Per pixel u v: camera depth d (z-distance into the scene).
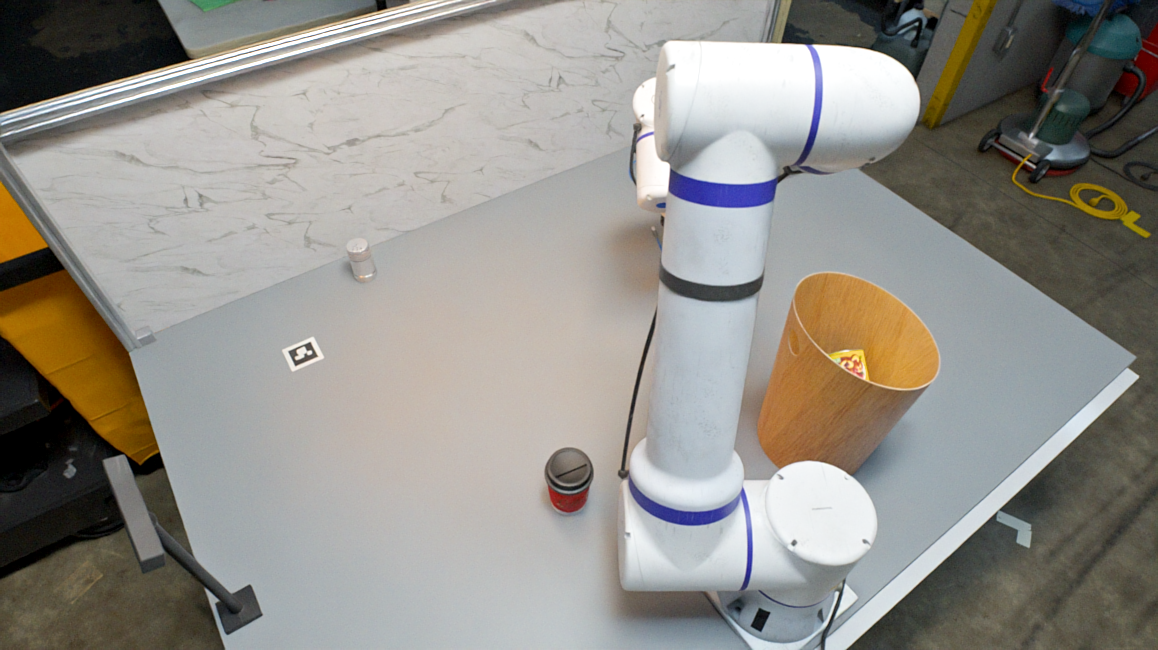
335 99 1.388
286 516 1.217
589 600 1.137
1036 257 2.945
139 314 1.438
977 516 1.259
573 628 1.106
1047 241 3.019
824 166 0.755
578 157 1.916
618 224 1.772
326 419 1.355
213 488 1.248
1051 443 1.370
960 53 3.277
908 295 1.634
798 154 0.675
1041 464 1.337
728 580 0.930
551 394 1.412
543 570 1.168
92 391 1.703
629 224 1.773
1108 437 2.334
